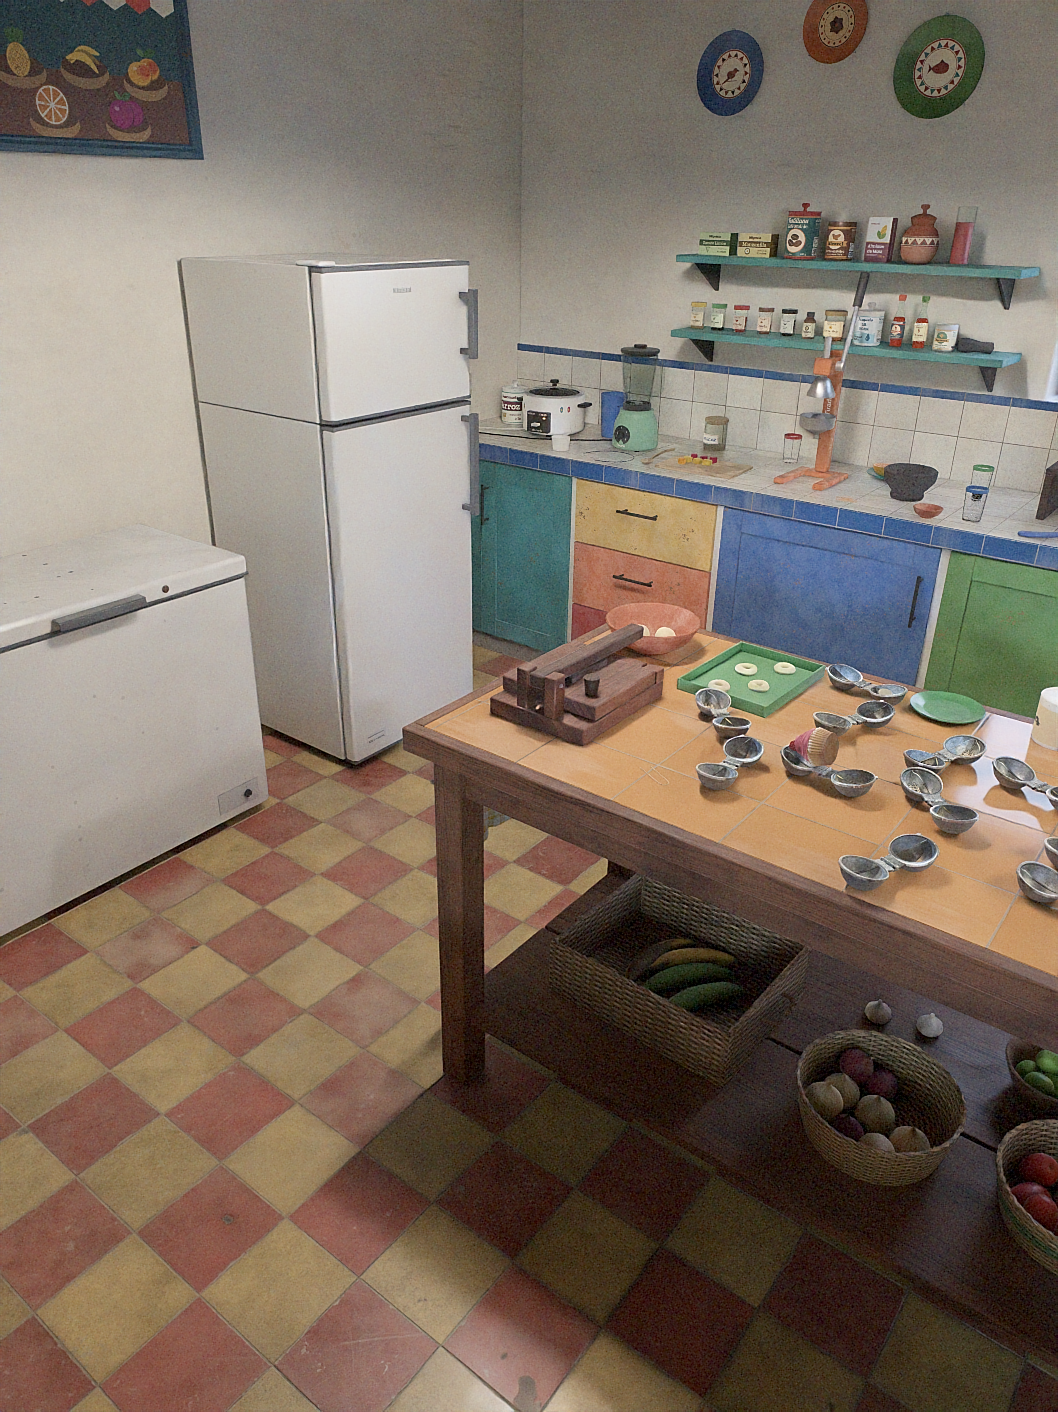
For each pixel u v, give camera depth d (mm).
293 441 3123
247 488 3340
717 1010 2212
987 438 3517
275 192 3393
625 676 1981
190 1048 2373
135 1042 2388
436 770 1967
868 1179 1829
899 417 3673
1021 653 3100
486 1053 2371
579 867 3038
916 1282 1687
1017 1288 1664
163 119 3008
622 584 3915
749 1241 1949
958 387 3526
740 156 3712
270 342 3036
